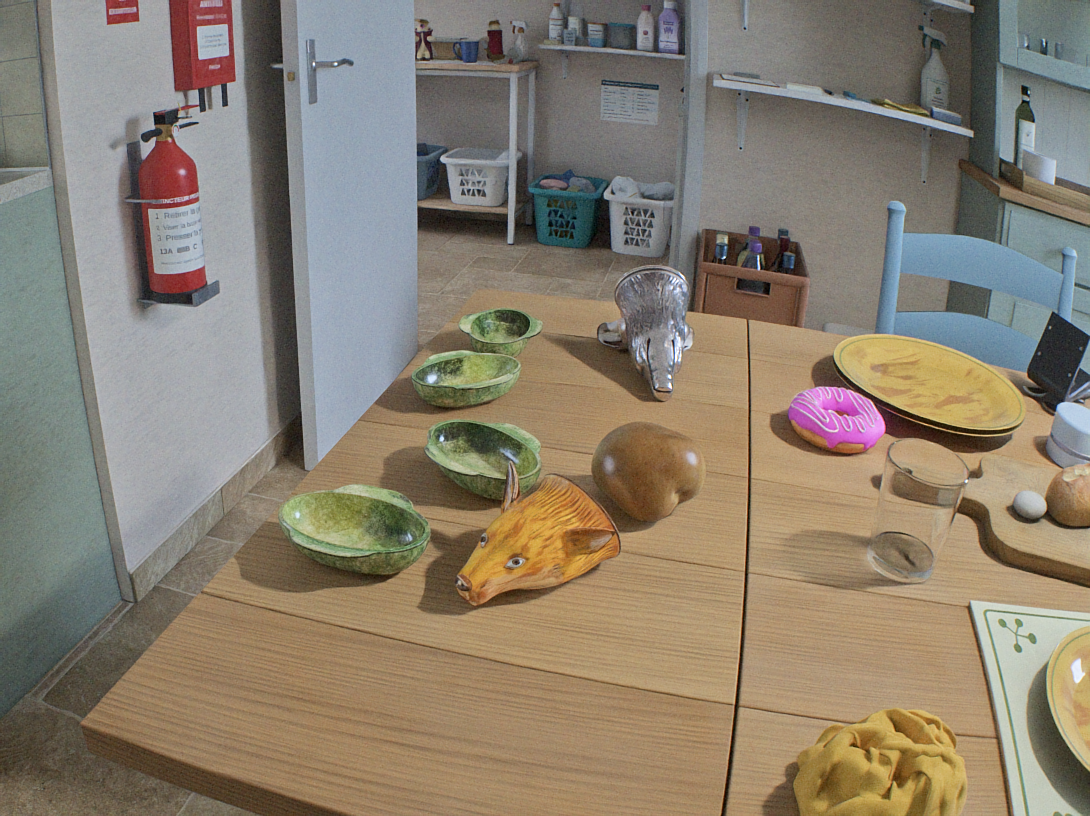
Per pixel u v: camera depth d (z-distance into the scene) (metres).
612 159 4.337
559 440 0.826
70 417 1.621
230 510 2.182
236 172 1.969
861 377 0.876
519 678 0.543
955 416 0.807
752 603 0.589
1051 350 0.840
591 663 0.550
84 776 1.415
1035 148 1.850
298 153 1.952
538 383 0.945
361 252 2.387
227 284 2.019
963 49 1.856
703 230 2.419
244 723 0.519
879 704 0.482
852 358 0.920
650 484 0.659
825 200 2.272
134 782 1.407
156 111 1.648
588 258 4.065
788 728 0.477
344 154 2.174
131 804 1.363
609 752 0.480
